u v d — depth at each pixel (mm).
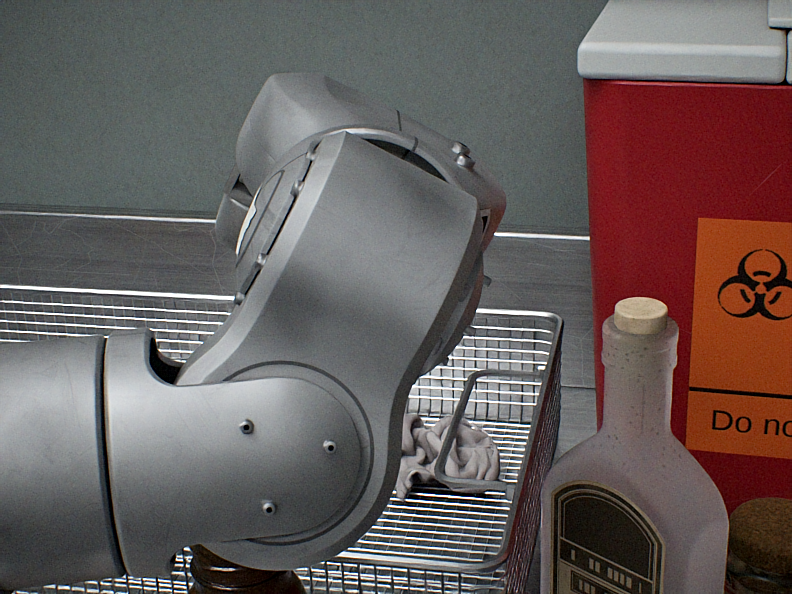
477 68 760
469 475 660
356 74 778
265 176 360
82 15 804
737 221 505
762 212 501
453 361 788
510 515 522
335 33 771
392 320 284
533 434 584
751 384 534
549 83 753
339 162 286
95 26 805
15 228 823
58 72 824
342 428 286
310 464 282
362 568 611
